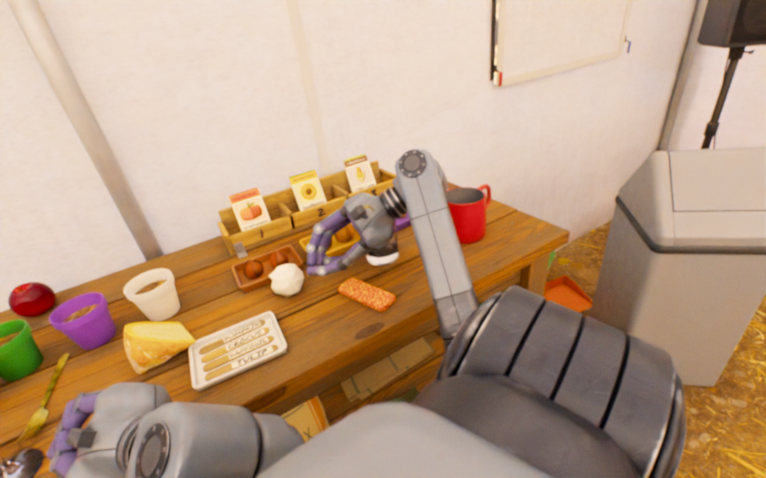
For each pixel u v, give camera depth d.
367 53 1.114
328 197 1.116
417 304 0.700
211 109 0.959
